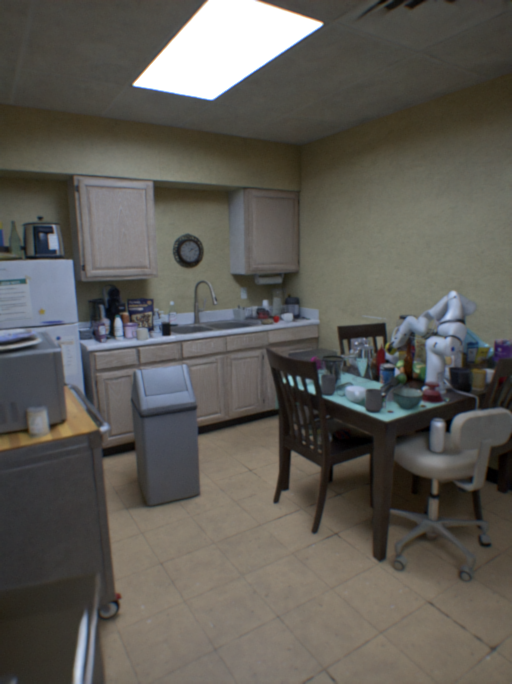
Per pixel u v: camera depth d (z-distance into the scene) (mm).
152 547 2367
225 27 2049
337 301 4079
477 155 2803
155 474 2723
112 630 1826
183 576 2143
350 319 3962
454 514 2613
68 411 1894
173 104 3074
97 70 2480
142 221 3570
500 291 2783
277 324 4086
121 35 2094
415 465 2109
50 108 3071
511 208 2664
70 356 3074
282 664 1659
